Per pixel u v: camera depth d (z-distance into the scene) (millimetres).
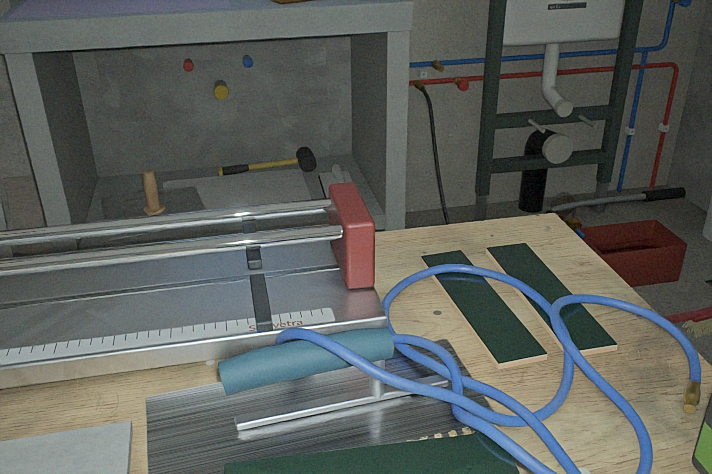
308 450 543
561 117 2309
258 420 563
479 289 731
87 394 606
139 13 1598
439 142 2449
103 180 2220
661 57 2474
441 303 723
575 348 619
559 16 2162
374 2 1687
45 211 1768
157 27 1598
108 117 2164
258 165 2249
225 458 537
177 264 740
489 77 2188
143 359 618
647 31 2415
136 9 1635
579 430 562
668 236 2146
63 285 706
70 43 1575
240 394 601
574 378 617
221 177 2212
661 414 577
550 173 2606
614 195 2660
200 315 657
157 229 696
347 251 669
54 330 638
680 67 2509
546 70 2291
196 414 580
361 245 668
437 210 2564
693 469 525
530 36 2174
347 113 2321
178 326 642
